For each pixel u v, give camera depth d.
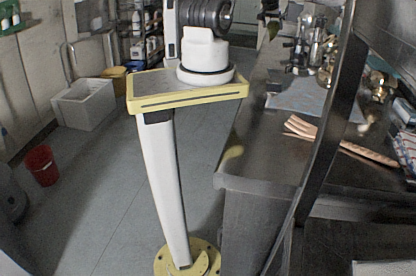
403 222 0.420
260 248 0.582
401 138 0.493
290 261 0.320
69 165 1.698
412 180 0.421
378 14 0.131
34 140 1.821
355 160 0.481
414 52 0.089
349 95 0.243
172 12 0.618
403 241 0.349
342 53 0.219
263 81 0.778
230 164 0.464
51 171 1.472
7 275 0.665
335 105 0.255
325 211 0.447
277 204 0.464
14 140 1.570
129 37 2.776
